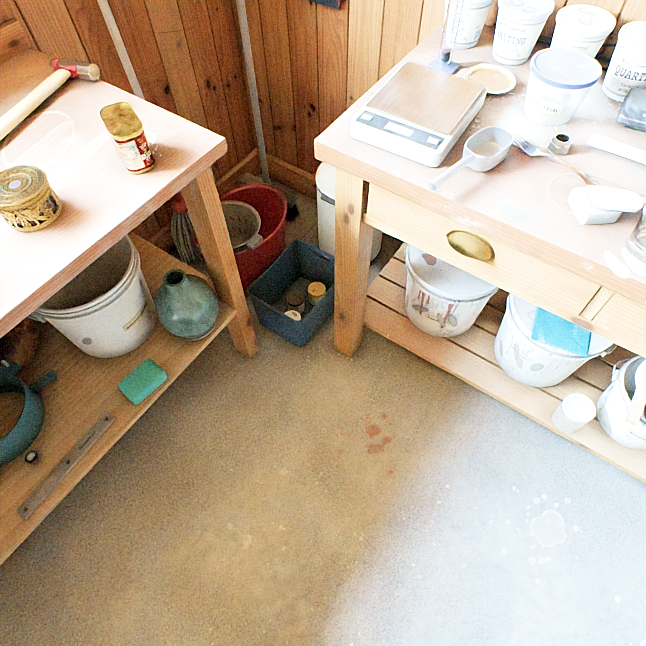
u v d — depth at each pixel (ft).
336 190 3.492
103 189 2.840
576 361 4.155
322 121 5.687
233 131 6.229
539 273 2.955
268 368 5.335
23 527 3.551
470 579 4.191
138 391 3.995
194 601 4.130
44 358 4.322
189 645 3.960
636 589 4.132
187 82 5.223
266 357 5.410
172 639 3.984
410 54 3.649
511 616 4.038
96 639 3.992
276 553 4.324
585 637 3.952
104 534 4.430
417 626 4.009
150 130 3.138
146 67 4.713
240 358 5.408
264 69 5.640
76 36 4.018
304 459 4.780
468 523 4.437
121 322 3.973
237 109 6.092
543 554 4.289
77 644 3.975
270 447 4.851
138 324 4.181
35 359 4.317
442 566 4.248
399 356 5.393
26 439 3.822
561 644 3.928
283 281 5.726
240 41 5.549
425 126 2.945
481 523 4.436
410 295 4.835
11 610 4.113
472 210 2.766
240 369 5.333
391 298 5.305
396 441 4.866
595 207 2.635
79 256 2.572
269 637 3.982
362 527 4.431
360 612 4.069
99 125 3.174
